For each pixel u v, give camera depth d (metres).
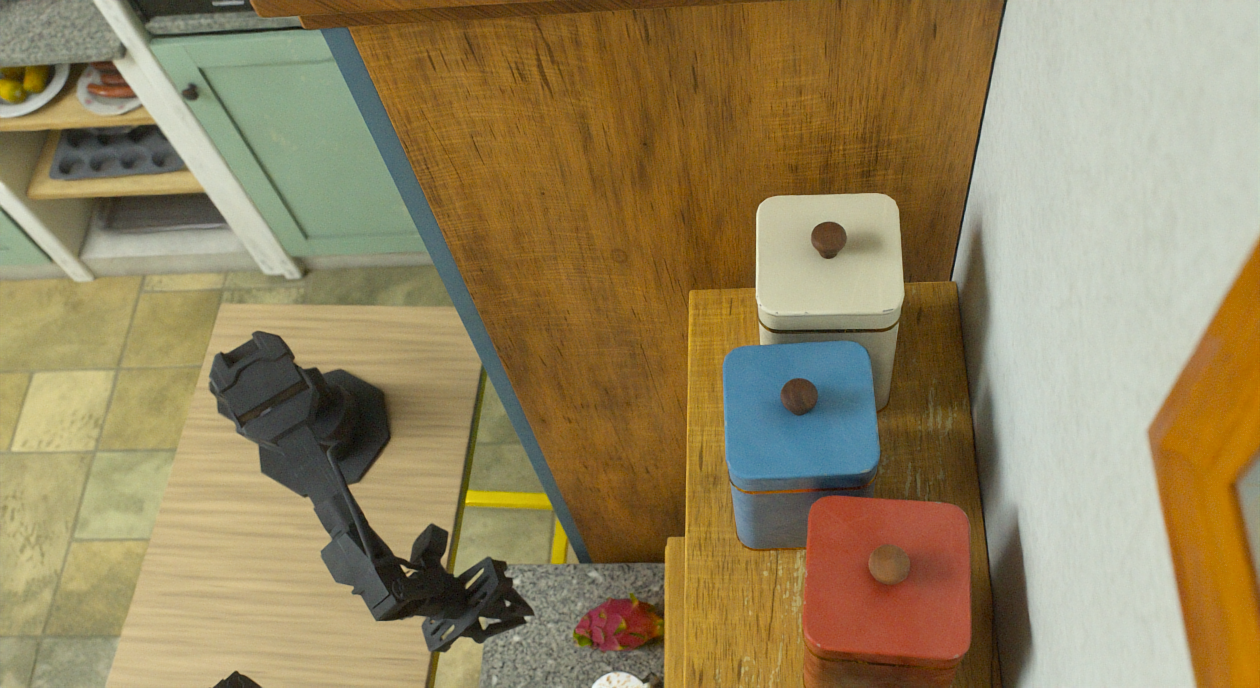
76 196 2.979
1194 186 0.455
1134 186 0.532
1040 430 0.743
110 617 2.789
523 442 1.460
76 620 2.794
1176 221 0.477
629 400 1.346
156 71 2.504
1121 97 0.548
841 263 0.887
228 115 2.631
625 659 1.704
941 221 1.031
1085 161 0.615
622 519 1.668
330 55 2.451
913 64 0.863
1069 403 0.665
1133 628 0.554
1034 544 0.772
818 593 0.788
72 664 2.742
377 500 1.825
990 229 0.900
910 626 0.771
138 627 1.765
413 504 1.815
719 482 1.002
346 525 1.417
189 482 1.875
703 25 0.835
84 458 3.006
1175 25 0.471
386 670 1.693
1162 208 0.494
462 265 1.112
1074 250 0.644
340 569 1.425
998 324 0.878
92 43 2.439
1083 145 0.619
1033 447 0.766
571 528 1.713
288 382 1.471
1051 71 0.686
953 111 0.906
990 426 0.925
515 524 2.795
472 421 1.878
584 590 1.760
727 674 0.924
